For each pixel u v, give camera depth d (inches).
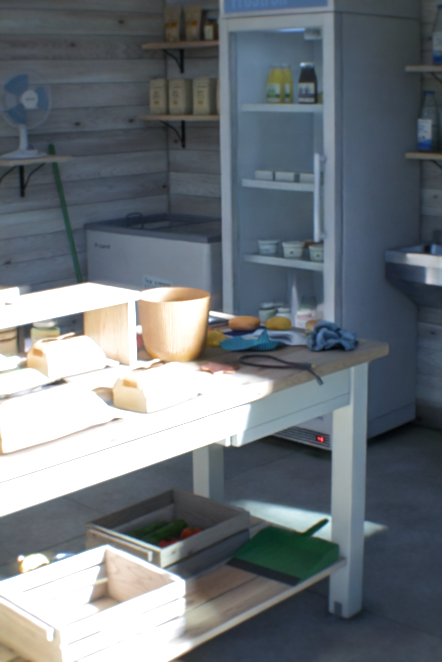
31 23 194.07
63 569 106.03
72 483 88.16
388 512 151.81
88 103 206.73
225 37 174.11
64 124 203.19
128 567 107.09
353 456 116.85
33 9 194.47
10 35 191.08
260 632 118.30
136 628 98.22
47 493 86.31
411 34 174.40
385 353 115.87
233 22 172.40
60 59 200.27
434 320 185.87
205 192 218.49
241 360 108.70
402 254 170.32
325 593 127.46
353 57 163.61
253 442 183.56
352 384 115.00
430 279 167.55
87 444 86.21
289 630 118.60
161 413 92.54
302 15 162.67
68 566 106.43
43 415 83.65
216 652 114.03
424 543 140.83
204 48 212.11
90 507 155.77
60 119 202.32
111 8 207.42
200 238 187.40
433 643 114.37
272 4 166.44
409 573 132.05
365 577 131.42
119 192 215.77
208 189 217.78
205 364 108.62
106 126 210.88
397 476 165.91
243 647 115.02
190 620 105.77
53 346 103.45
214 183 216.37
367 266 173.33
